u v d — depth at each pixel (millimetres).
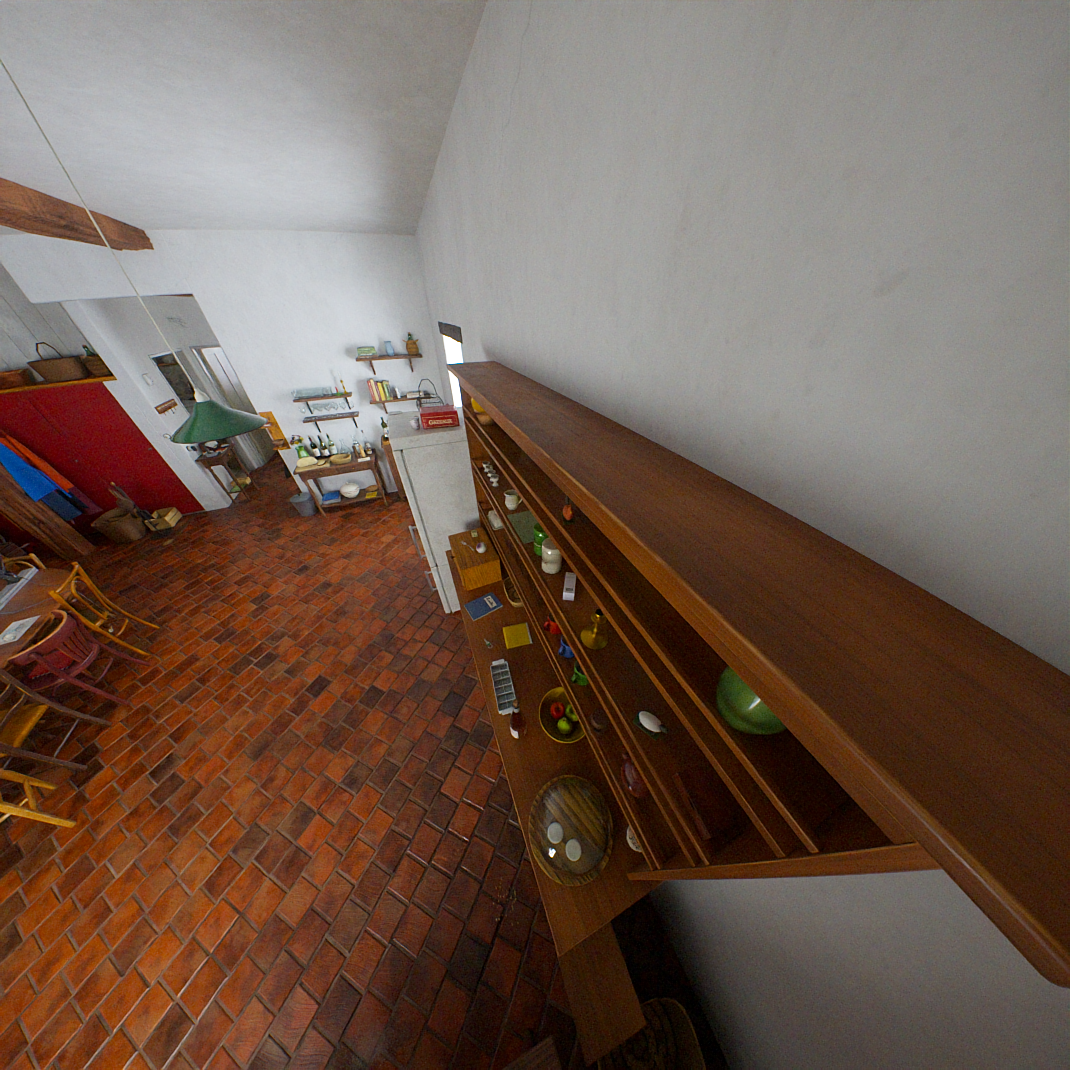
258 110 1224
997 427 268
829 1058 629
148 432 3621
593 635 962
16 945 1284
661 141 492
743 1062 1012
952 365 284
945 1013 399
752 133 375
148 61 915
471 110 1132
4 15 698
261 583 3270
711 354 524
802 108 324
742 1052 1004
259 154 1555
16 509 3059
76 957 1281
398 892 1539
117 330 3204
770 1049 840
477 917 1478
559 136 720
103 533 3610
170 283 2697
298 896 1510
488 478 1854
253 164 1646
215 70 992
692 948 1199
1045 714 229
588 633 978
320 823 1749
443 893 1543
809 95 314
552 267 913
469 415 1589
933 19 223
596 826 1101
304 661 2564
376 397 3848
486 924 1460
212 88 1073
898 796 196
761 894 737
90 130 1197
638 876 901
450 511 2267
